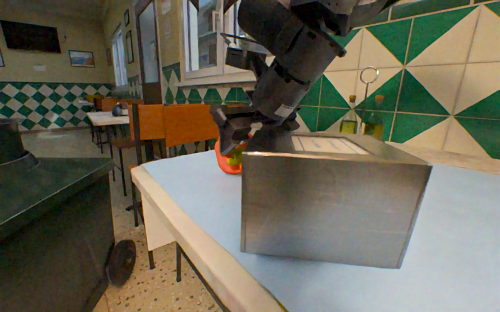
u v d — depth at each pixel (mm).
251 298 132
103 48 5001
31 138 3970
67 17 4417
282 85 226
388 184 134
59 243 612
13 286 470
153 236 458
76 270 681
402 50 635
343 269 153
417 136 645
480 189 292
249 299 131
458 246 176
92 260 777
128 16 2939
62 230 625
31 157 628
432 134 614
